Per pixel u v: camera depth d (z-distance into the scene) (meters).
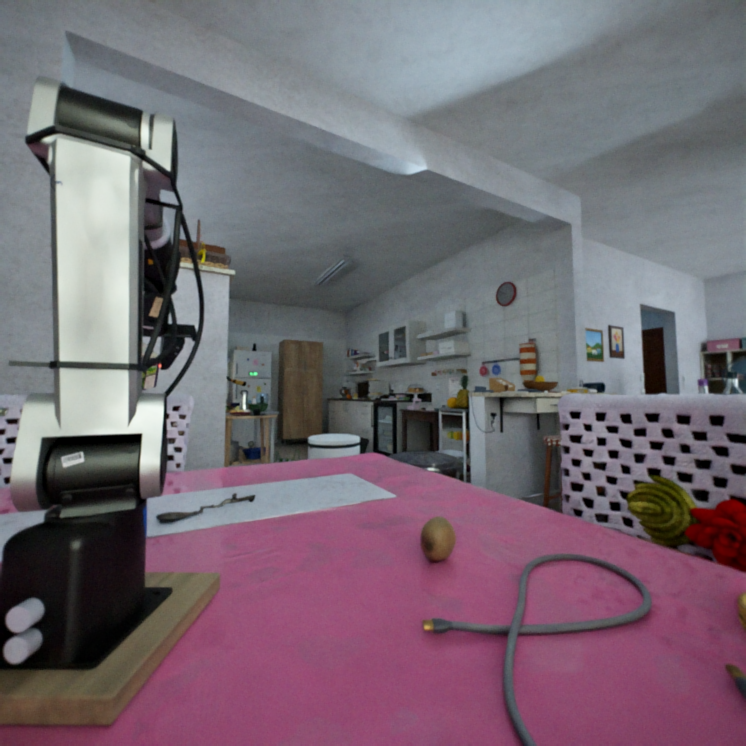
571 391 2.586
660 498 0.504
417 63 1.935
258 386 6.089
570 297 3.128
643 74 2.006
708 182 3.022
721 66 1.961
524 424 2.692
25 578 0.233
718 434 0.464
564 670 0.250
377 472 0.868
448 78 2.026
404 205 3.375
